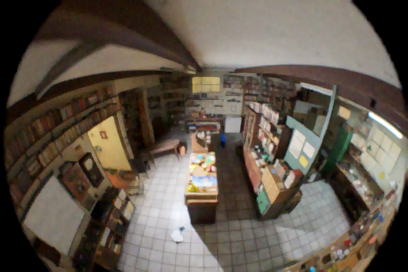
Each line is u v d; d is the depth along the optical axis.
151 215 2.621
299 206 2.615
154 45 0.369
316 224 1.969
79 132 1.383
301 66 1.019
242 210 2.806
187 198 1.989
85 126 1.514
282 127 2.184
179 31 0.539
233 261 1.700
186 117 6.085
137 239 1.991
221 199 3.142
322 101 3.729
